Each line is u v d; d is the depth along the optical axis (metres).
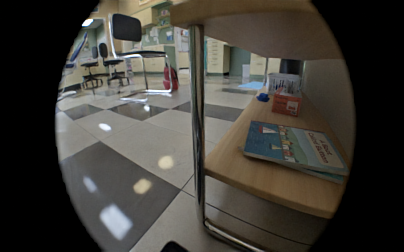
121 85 2.671
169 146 0.663
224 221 0.342
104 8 5.042
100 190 0.414
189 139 0.722
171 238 0.303
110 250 0.257
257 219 0.342
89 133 0.785
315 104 0.785
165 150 0.633
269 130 0.394
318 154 0.283
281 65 1.251
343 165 0.240
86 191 0.402
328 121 0.548
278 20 0.143
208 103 1.349
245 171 0.275
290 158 0.276
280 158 0.278
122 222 0.328
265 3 0.118
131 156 0.589
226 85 2.375
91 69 7.127
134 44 5.784
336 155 0.274
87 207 0.349
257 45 0.383
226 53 3.684
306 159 0.270
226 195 0.416
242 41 0.322
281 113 0.578
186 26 0.185
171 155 0.599
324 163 0.254
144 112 1.121
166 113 1.092
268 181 0.249
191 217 0.353
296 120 0.513
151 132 0.797
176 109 1.183
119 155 0.593
